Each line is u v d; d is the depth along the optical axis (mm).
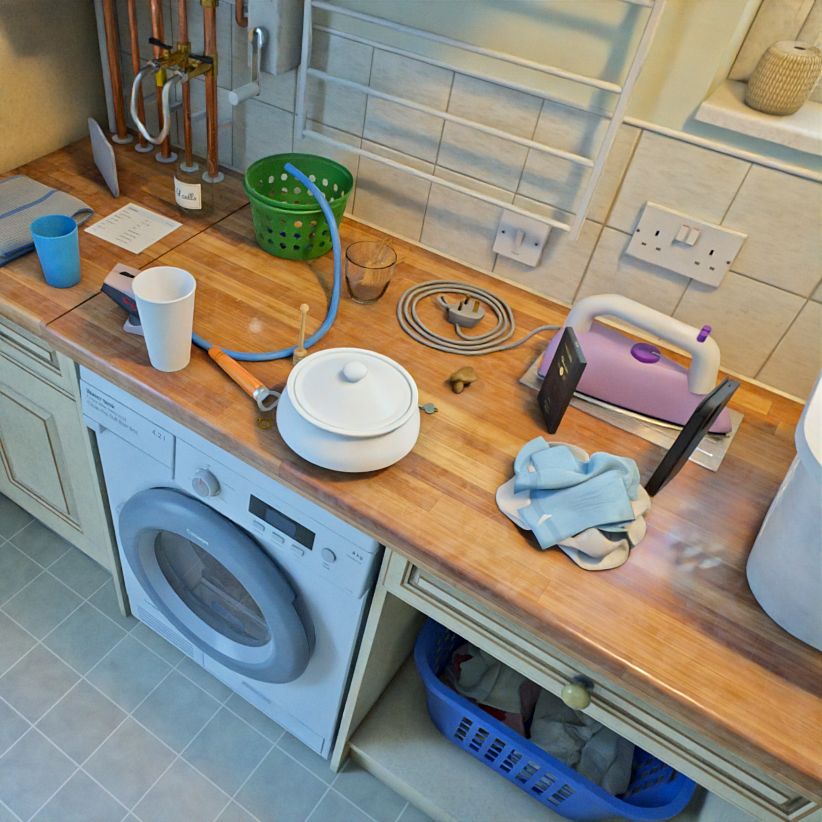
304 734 1644
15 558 1996
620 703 928
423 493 999
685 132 1042
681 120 1036
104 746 1672
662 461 967
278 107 1427
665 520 986
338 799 1617
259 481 1125
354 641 1261
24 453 1685
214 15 1322
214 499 1219
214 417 1079
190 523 1262
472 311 1236
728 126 996
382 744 1548
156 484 1362
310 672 1432
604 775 1441
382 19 1172
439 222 1360
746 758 811
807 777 773
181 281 1095
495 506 989
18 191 1446
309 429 976
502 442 1070
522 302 1302
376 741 1551
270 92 1416
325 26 1271
